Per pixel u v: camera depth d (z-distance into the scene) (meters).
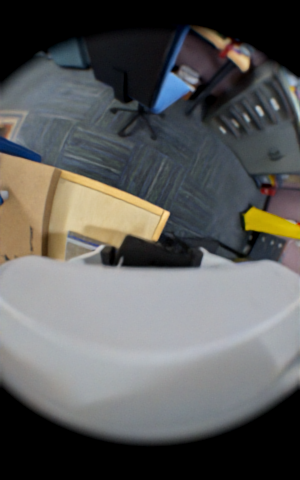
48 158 0.575
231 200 1.224
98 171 0.766
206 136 0.840
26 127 0.343
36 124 0.379
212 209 1.186
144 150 0.792
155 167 0.874
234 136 0.716
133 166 0.827
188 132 0.793
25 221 0.087
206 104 0.662
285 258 0.956
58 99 0.338
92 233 0.137
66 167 0.667
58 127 0.485
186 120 0.733
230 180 1.112
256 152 0.710
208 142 0.872
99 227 0.137
